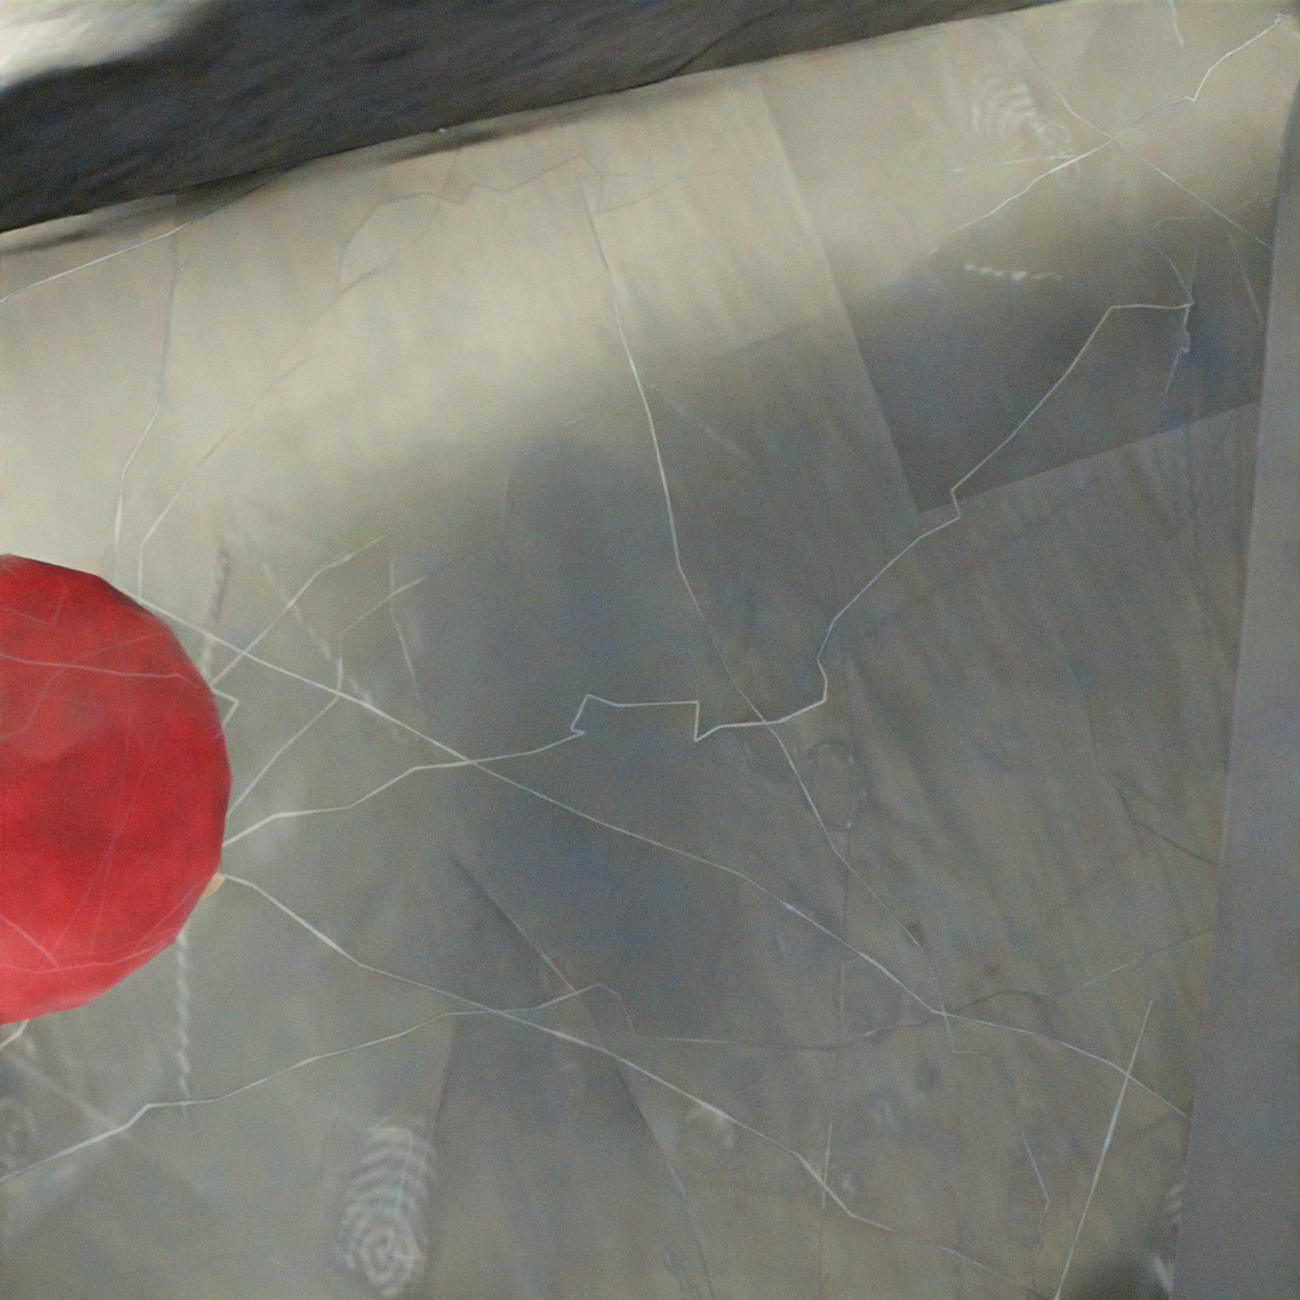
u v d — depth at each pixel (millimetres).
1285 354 67
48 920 140
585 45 312
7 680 140
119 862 142
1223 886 79
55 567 146
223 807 148
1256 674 73
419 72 297
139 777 143
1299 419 65
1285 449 67
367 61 285
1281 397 68
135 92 265
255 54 267
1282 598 69
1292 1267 68
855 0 336
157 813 143
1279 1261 70
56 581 145
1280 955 70
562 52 311
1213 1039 82
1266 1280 72
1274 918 71
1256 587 72
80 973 142
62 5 229
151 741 144
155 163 295
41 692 141
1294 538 67
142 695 144
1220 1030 80
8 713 140
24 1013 145
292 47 269
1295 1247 68
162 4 240
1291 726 68
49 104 258
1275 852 70
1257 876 73
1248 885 75
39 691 141
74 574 146
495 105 326
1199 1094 85
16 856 139
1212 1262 82
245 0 248
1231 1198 78
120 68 255
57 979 142
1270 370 69
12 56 238
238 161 308
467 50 295
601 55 319
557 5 289
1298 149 64
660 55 330
